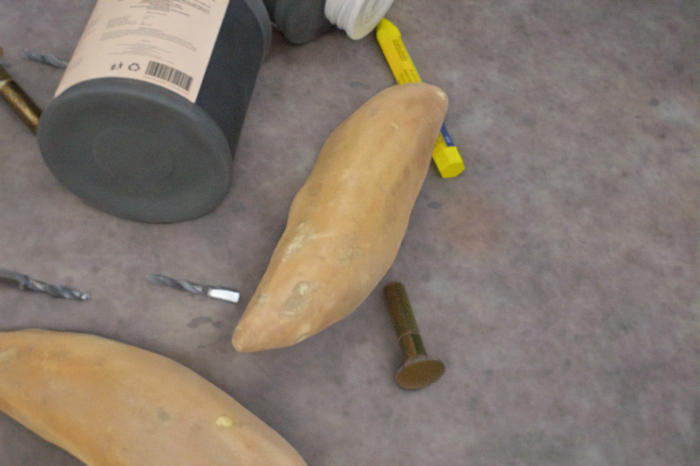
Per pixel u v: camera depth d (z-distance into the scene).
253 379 0.488
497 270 0.558
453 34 0.660
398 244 0.506
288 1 0.568
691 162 0.642
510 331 0.537
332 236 0.471
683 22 0.724
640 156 0.634
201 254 0.522
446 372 0.514
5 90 0.539
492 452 0.493
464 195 0.584
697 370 0.549
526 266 0.564
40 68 0.569
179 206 0.511
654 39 0.705
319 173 0.516
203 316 0.502
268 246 0.534
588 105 0.650
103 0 0.513
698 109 0.673
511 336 0.535
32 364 0.425
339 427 0.483
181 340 0.491
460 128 0.613
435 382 0.509
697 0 0.743
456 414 0.501
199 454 0.401
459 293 0.544
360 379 0.501
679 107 0.669
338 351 0.507
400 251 0.551
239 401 0.480
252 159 0.565
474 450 0.492
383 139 0.516
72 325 0.483
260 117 0.583
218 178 0.489
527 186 0.598
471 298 0.543
